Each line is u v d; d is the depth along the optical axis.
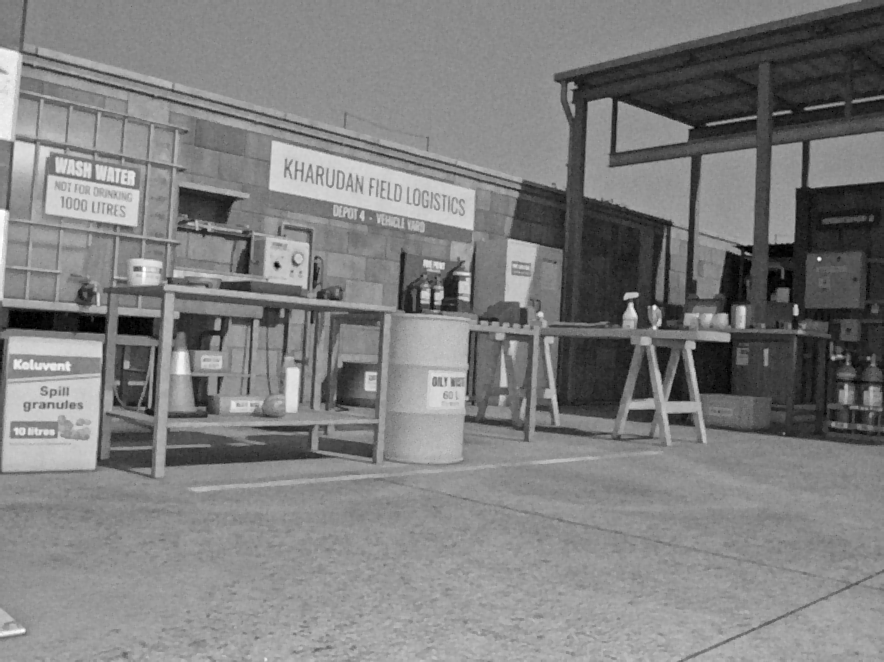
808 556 2.030
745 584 1.741
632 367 4.834
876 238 8.437
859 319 8.496
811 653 1.323
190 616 1.354
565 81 8.382
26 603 1.357
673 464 3.806
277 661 1.183
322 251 6.655
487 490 2.809
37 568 1.565
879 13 6.606
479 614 1.456
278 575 1.631
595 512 2.502
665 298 10.175
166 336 2.683
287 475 2.891
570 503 2.638
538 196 8.476
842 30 6.551
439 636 1.331
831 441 5.495
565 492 2.852
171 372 2.941
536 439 4.651
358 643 1.278
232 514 2.183
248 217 6.179
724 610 1.546
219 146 6.000
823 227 8.835
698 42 7.285
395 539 2.005
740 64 7.220
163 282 4.360
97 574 1.555
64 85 5.228
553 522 2.317
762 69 7.023
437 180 7.500
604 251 9.281
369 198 6.960
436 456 3.401
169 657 1.170
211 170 5.961
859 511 2.731
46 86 5.150
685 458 4.076
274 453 3.450
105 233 4.142
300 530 2.043
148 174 4.302
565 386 8.338
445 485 2.868
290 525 2.093
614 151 8.822
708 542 2.147
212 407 3.132
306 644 1.260
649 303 9.928
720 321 6.228
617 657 1.273
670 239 10.236
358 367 6.463
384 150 7.068
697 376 10.750
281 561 1.739
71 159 4.010
